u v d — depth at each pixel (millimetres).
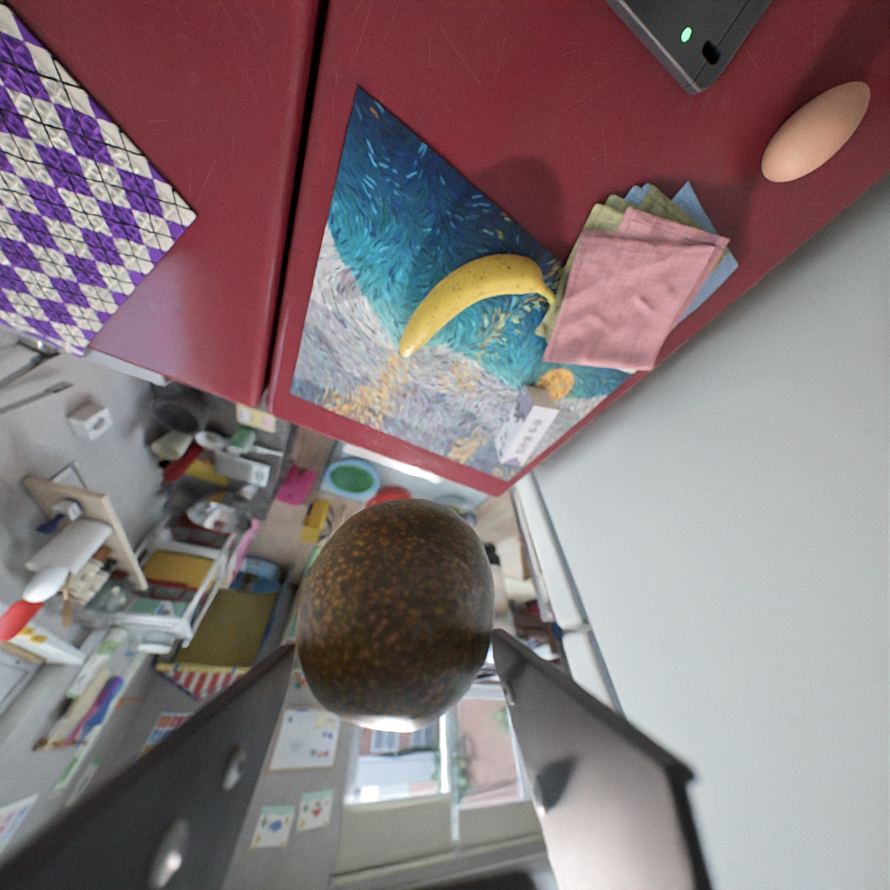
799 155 200
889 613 217
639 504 408
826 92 191
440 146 220
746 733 256
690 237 252
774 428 311
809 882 209
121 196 235
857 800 204
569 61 193
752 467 315
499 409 400
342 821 2426
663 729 305
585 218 252
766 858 227
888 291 273
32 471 666
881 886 187
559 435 436
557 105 206
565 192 240
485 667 1931
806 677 239
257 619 2999
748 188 240
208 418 983
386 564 77
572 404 396
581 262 267
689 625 316
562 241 264
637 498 413
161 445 1033
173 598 1367
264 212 246
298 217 251
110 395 800
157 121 209
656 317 295
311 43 193
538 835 3018
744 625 280
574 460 541
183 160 223
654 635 340
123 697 1809
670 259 261
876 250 290
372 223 252
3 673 903
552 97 204
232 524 1420
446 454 463
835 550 249
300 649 81
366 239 260
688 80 193
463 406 395
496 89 201
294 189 250
